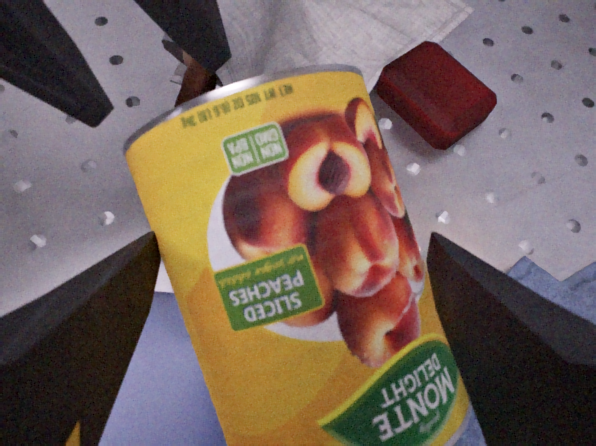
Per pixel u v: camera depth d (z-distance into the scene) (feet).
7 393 0.233
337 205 0.353
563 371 0.244
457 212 1.242
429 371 0.377
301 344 0.346
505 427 0.303
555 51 1.530
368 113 0.402
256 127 0.340
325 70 0.365
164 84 1.331
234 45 0.900
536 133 1.379
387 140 1.320
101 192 1.172
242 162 0.340
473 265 0.346
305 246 0.344
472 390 0.344
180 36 0.479
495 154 1.334
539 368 0.263
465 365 0.351
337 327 0.347
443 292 0.379
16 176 1.169
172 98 1.313
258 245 0.344
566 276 1.191
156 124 0.355
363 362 0.350
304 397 0.349
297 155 0.345
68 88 0.350
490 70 1.469
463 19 1.550
